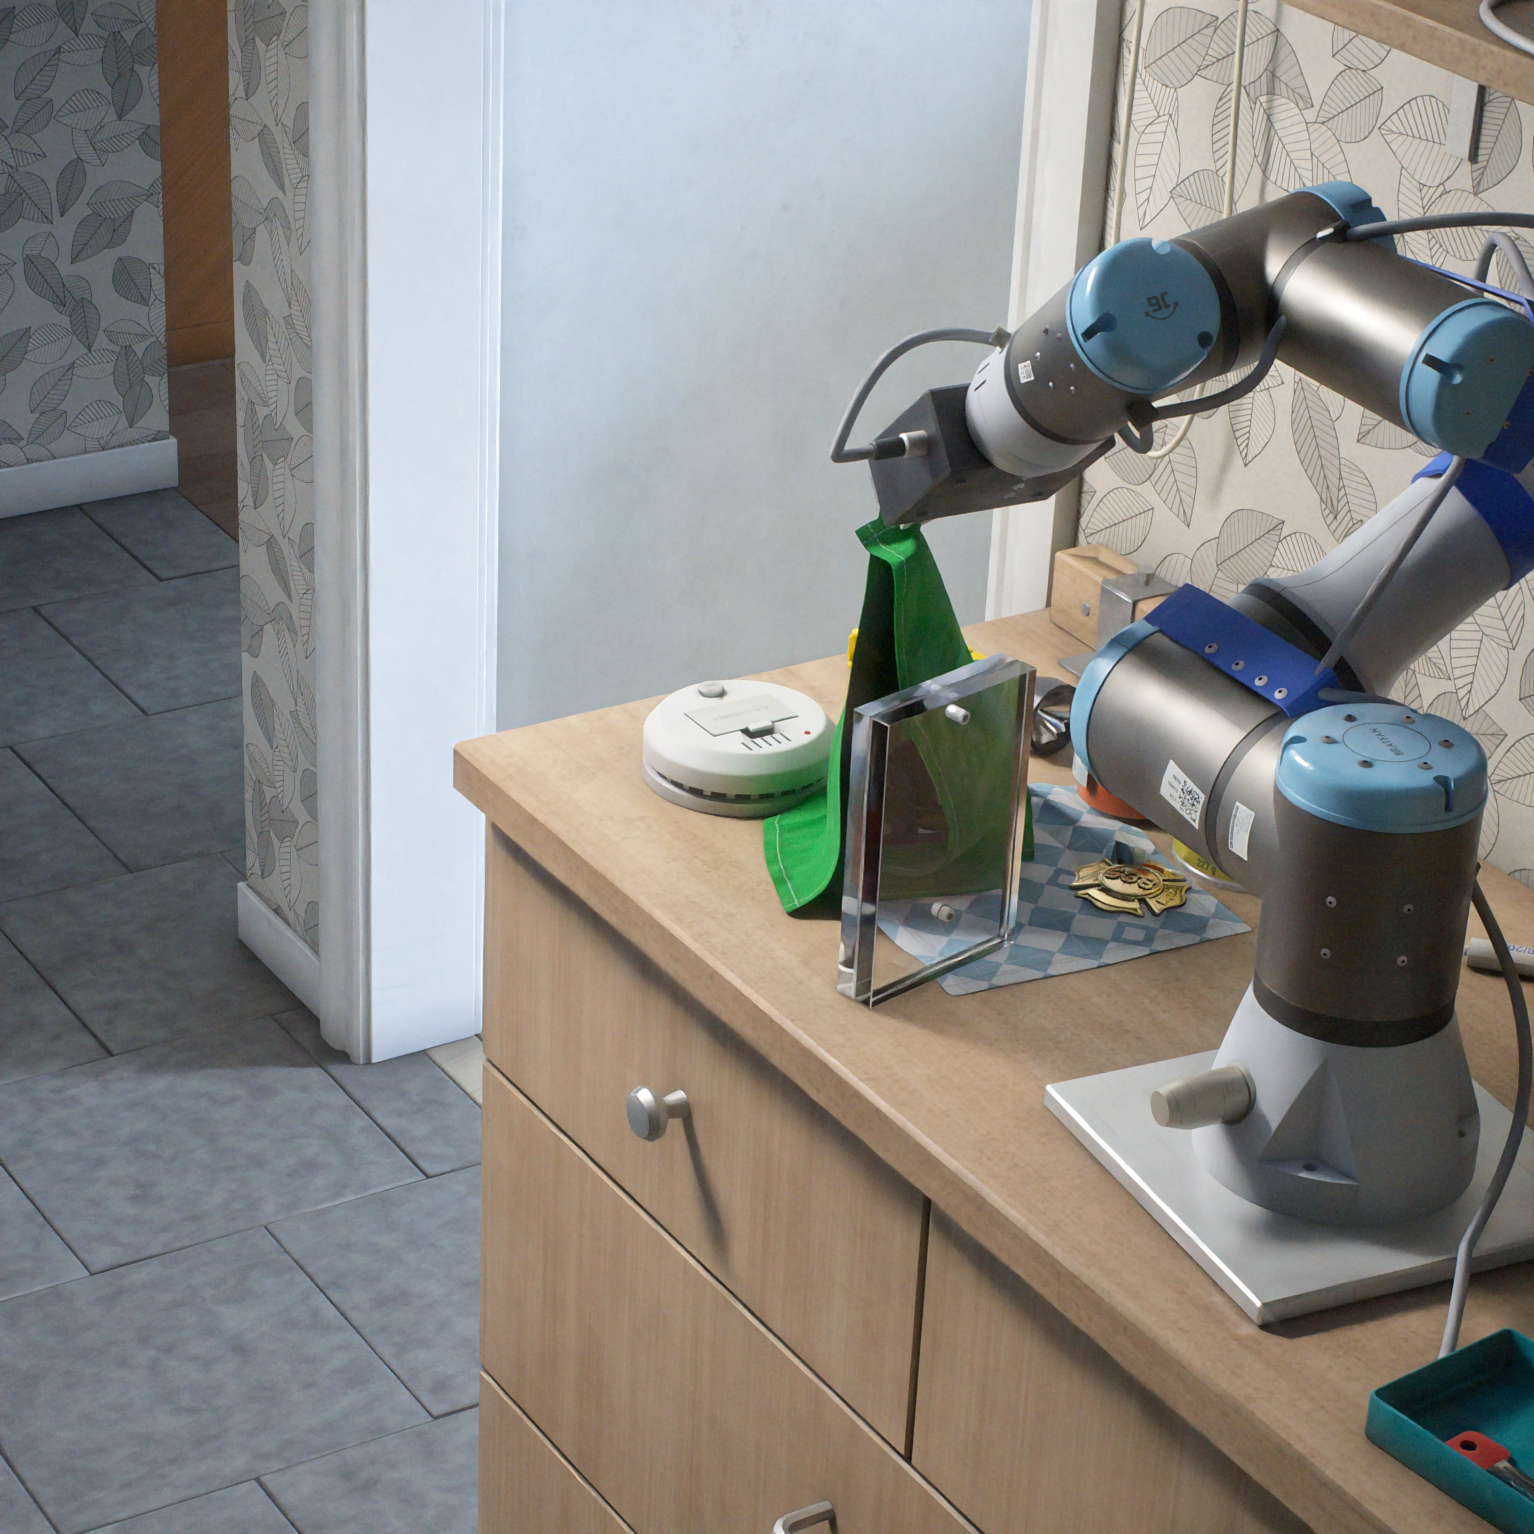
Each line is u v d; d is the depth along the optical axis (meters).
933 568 1.949
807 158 3.499
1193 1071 1.833
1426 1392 1.621
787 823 2.054
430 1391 2.990
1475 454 1.607
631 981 2.054
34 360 4.356
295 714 3.381
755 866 2.019
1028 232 2.273
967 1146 1.789
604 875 2.009
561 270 3.410
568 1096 2.150
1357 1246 1.708
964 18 3.525
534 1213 2.222
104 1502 2.854
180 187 4.743
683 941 1.951
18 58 4.192
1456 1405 1.623
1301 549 2.139
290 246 3.177
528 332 3.420
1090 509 2.300
